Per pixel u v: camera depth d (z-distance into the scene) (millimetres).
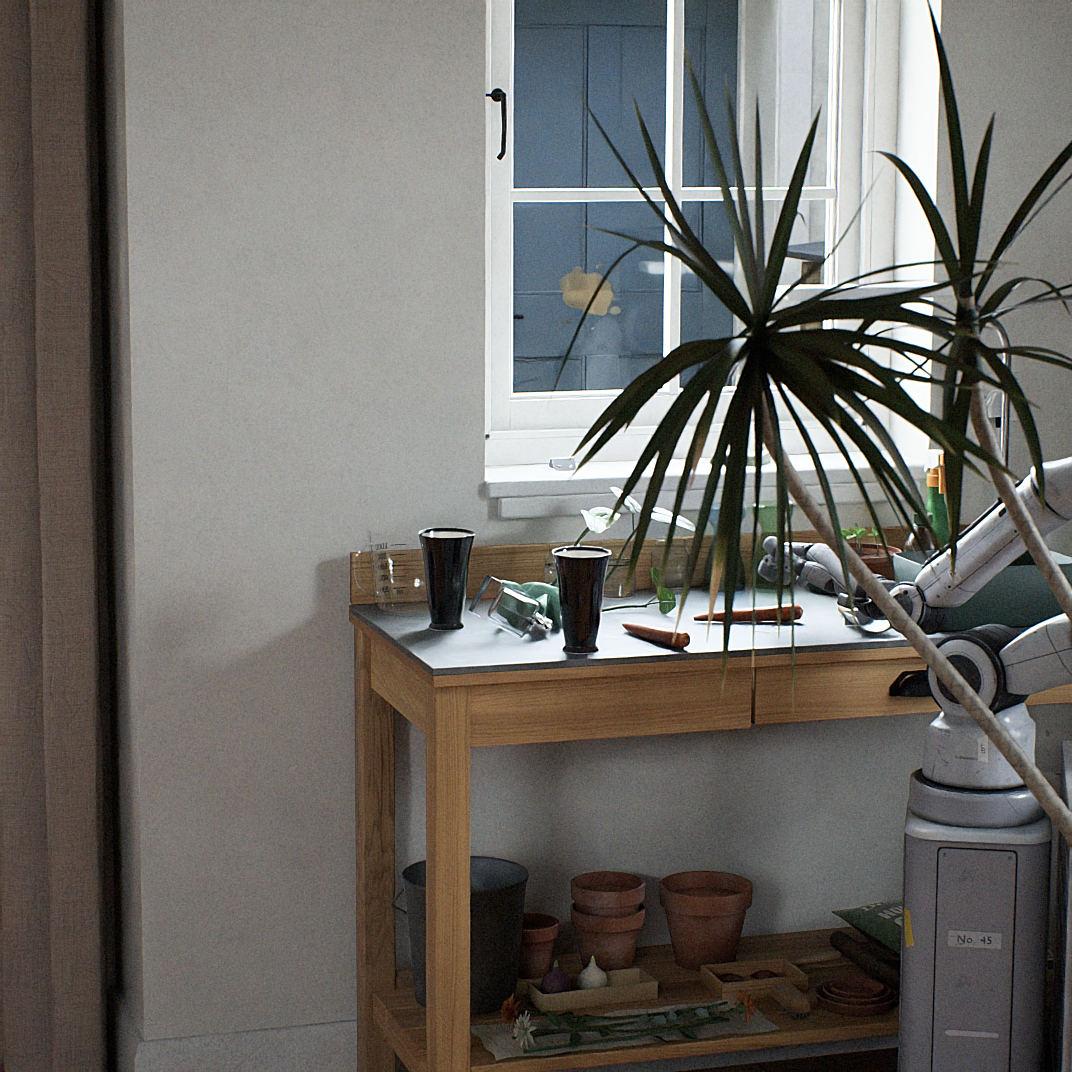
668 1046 4158
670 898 4488
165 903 4415
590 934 4456
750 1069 4732
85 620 4396
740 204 2717
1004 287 3037
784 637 4146
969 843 3903
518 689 3992
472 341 4423
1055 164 2941
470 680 3935
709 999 4368
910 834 3932
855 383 2725
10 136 4288
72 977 4472
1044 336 4734
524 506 4476
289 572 4391
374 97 4311
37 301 4299
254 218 4283
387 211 4346
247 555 4365
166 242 4247
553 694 4010
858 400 2792
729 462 2789
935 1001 3945
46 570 4362
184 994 4449
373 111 4314
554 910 4625
